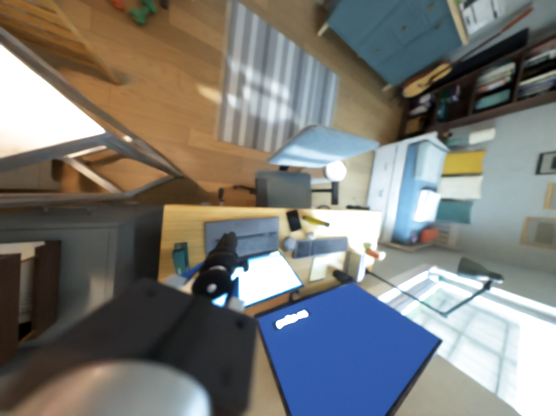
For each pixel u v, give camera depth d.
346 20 1.325
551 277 1.304
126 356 0.055
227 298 0.121
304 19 1.379
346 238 0.863
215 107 1.094
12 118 0.217
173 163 1.006
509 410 0.396
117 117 0.852
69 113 0.243
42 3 0.471
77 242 0.378
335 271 0.849
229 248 0.186
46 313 0.345
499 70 1.648
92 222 0.398
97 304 0.409
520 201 1.597
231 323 0.085
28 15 0.509
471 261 0.623
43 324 0.341
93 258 0.396
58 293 0.372
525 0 1.325
